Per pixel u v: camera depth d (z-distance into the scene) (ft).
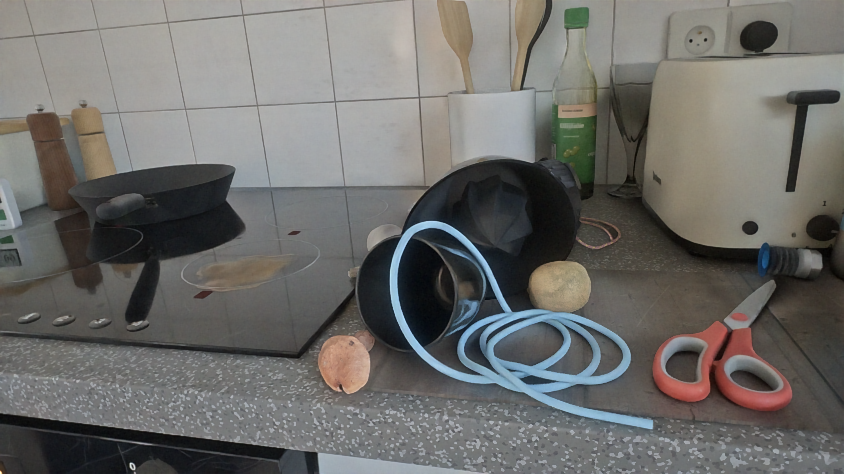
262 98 3.123
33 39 3.361
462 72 2.807
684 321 1.368
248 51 3.052
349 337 1.177
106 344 1.474
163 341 1.427
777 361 1.173
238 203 2.881
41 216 2.975
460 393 1.137
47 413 1.372
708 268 1.702
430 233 1.654
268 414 1.191
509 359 1.251
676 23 2.468
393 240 1.243
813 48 2.410
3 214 2.702
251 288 1.737
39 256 2.211
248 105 3.161
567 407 1.057
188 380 1.273
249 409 1.200
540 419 1.054
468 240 1.309
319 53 2.956
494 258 1.446
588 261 1.823
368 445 1.151
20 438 1.422
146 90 3.288
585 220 2.263
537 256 1.639
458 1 2.657
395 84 2.911
